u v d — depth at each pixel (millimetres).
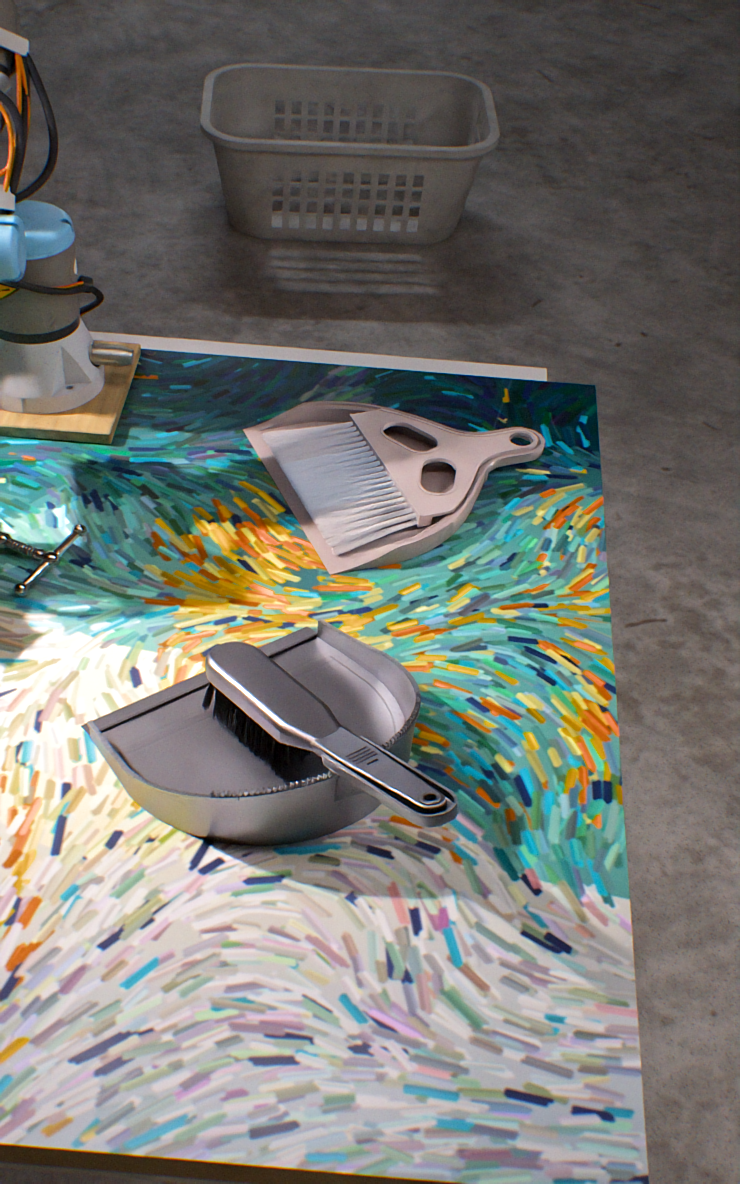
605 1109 1026
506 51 4019
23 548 1391
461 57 3975
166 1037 1048
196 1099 1015
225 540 1438
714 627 2409
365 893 1146
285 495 1490
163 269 3115
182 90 3738
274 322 2991
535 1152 1000
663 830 2099
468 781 1234
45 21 3999
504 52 4014
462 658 1338
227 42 3964
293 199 3134
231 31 4017
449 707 1293
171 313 2995
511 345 2977
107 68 3808
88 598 1368
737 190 3509
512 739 1270
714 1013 1888
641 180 3520
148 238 3203
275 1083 1027
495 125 3110
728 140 3699
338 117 3332
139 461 1519
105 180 3379
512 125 3695
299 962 1098
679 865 2055
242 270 3129
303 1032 1057
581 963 1111
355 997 1079
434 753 1254
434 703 1296
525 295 3117
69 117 3597
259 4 4162
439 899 1146
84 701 1275
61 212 1455
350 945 1111
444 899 1146
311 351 1686
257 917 1125
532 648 1352
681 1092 1805
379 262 3183
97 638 1331
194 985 1079
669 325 3063
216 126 3172
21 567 1394
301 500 1484
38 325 1483
